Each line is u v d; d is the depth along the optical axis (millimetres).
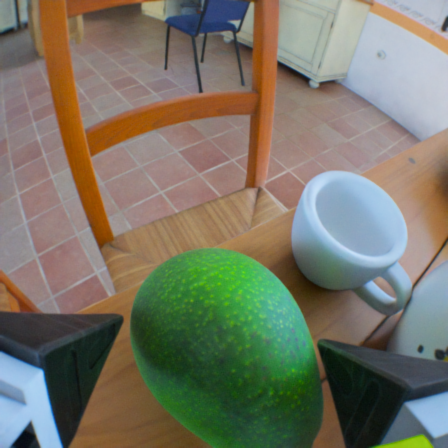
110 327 89
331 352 92
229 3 1385
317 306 164
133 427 110
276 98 1866
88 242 1022
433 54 1470
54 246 988
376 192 157
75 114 355
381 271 130
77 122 364
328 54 1819
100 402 114
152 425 112
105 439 102
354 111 1964
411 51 1605
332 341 100
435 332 95
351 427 63
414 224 218
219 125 1567
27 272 899
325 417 122
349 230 179
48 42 271
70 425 52
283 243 188
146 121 457
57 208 1093
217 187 1275
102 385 120
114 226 1083
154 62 2048
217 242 564
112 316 96
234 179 1319
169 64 2041
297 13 1762
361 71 2064
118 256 514
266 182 1337
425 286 118
